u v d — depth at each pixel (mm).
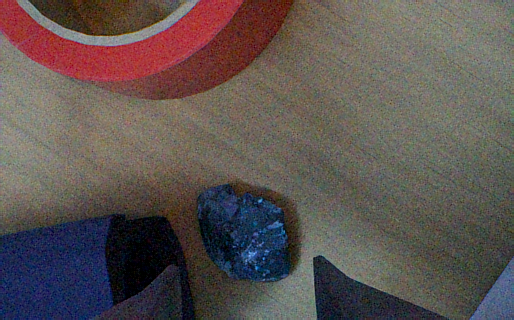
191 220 376
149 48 327
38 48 336
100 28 381
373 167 361
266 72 368
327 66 363
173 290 265
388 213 360
